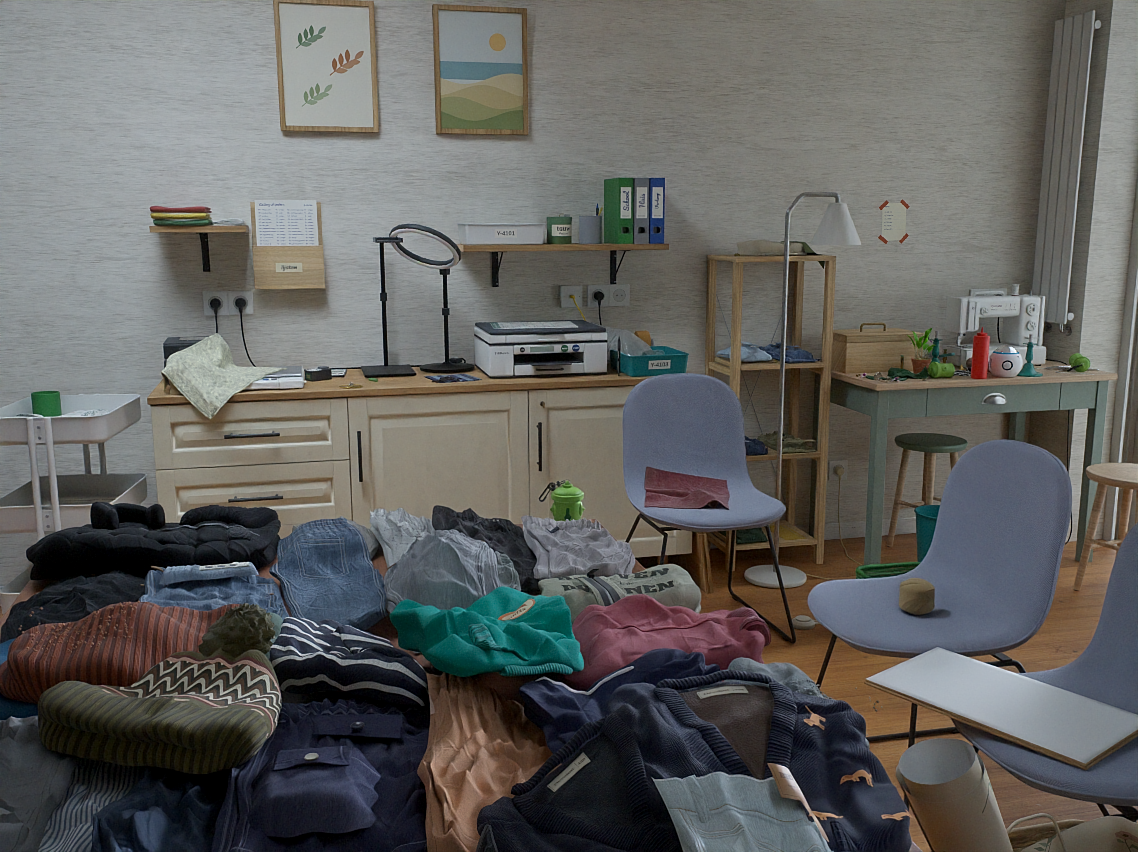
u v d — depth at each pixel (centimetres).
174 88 370.7
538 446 367.9
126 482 362.7
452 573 156.2
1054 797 258.2
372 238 394.9
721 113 417.1
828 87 425.3
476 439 366.5
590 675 134.1
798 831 91.3
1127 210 435.6
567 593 158.4
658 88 409.6
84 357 379.6
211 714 109.4
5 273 369.0
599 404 374.5
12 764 111.2
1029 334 409.8
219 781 112.7
